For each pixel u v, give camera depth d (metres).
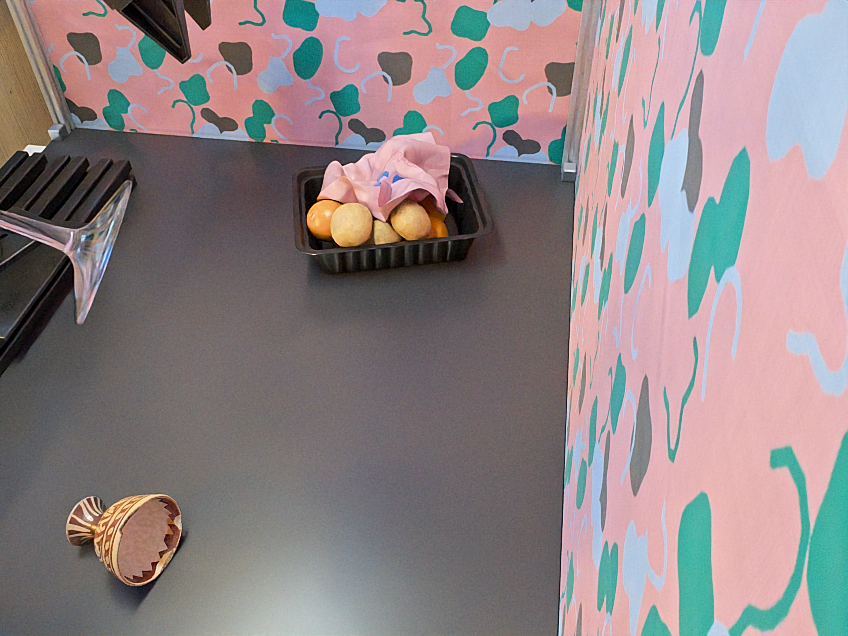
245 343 0.847
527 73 0.994
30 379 0.814
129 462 0.739
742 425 0.189
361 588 0.648
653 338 0.325
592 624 0.424
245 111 1.100
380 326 0.863
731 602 0.184
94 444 0.754
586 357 0.622
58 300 0.899
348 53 1.014
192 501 0.708
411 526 0.688
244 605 0.638
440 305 0.885
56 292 0.899
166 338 0.854
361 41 0.999
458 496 0.709
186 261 0.945
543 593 0.643
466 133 1.069
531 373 0.812
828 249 0.147
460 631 0.621
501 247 0.956
